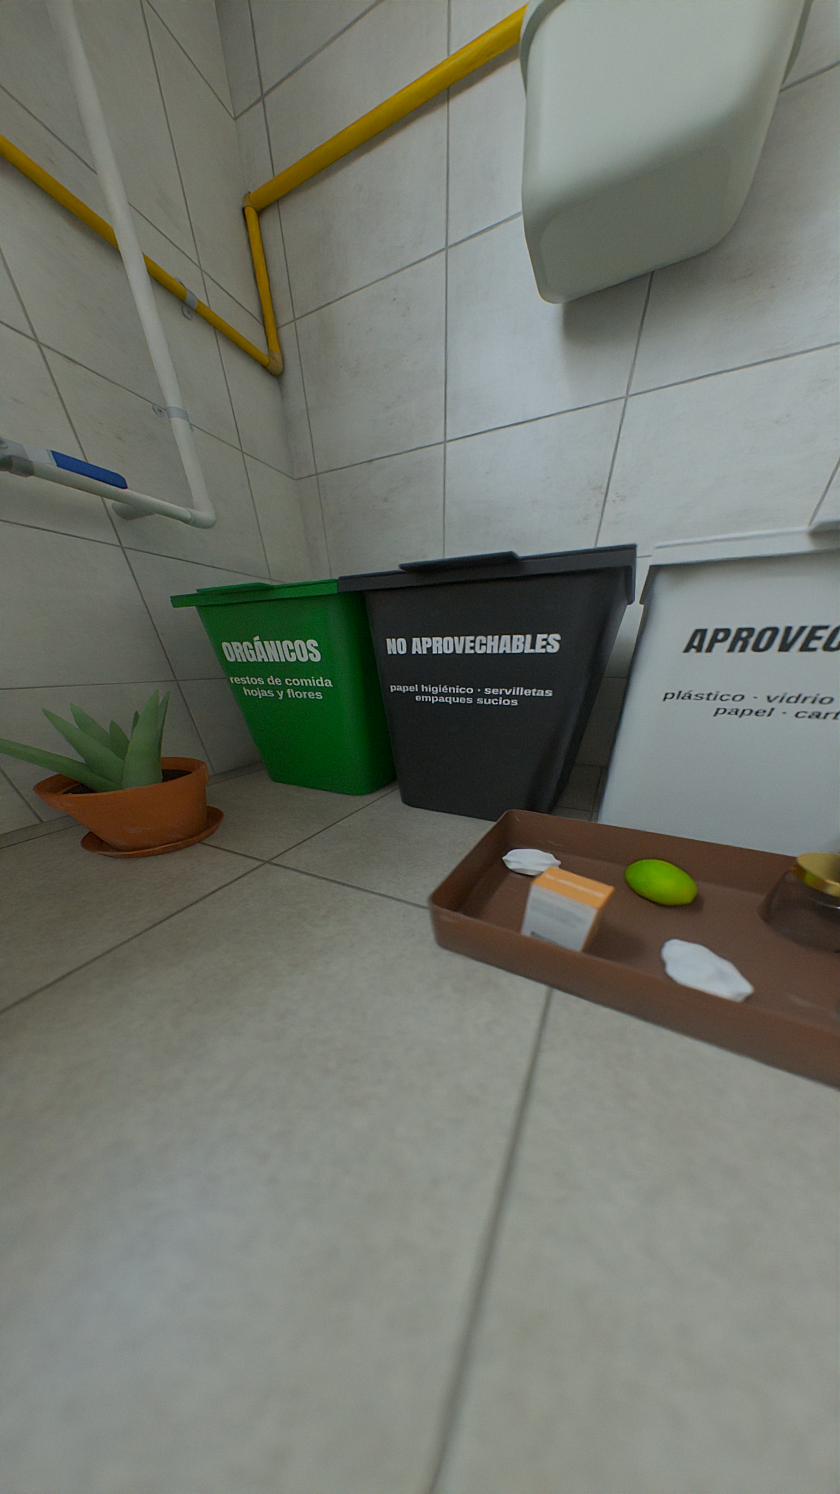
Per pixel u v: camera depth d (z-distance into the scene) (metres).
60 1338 0.119
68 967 0.261
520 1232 0.140
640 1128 0.171
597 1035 0.213
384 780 0.617
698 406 0.453
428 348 0.521
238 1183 0.153
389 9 0.394
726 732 0.324
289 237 0.518
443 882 0.275
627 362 0.457
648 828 0.409
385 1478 0.098
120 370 0.447
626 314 0.438
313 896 0.339
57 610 0.453
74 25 0.321
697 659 0.301
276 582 0.708
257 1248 0.137
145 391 0.472
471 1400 0.108
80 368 0.419
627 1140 0.167
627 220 0.350
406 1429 0.104
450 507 0.612
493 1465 0.100
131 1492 0.097
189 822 0.428
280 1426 0.105
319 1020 0.223
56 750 0.486
